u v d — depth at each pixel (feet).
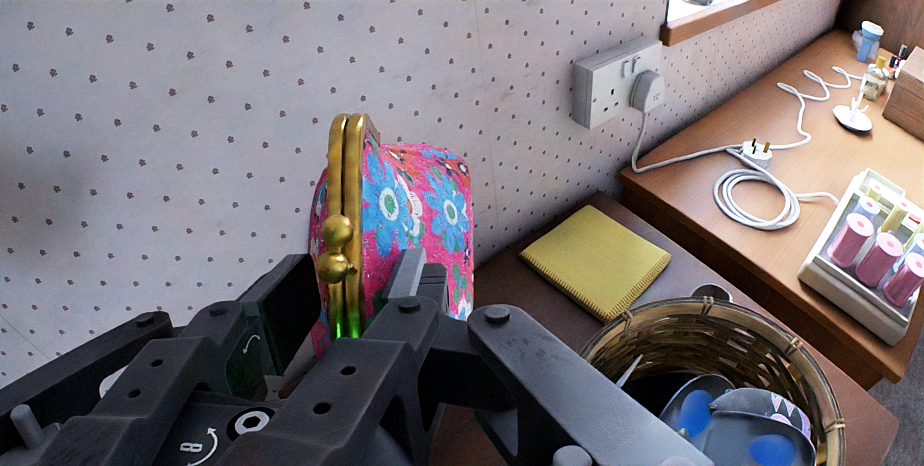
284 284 0.372
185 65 0.897
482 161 1.721
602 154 2.222
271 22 0.973
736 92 2.910
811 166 2.168
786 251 1.788
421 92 1.373
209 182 1.098
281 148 1.186
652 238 1.980
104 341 0.253
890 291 1.363
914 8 2.869
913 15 2.919
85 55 0.725
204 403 0.206
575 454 0.166
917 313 1.430
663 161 2.304
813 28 3.392
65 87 0.726
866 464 1.110
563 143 1.970
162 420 0.172
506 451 0.254
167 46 0.845
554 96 1.758
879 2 3.198
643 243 1.928
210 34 0.896
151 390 0.181
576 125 1.954
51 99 0.714
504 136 1.716
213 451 0.169
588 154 2.143
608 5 1.639
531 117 1.747
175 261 1.147
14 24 0.566
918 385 3.146
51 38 0.649
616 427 0.179
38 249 0.841
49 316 0.935
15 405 0.168
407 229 0.458
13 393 0.178
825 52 3.210
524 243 2.042
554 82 1.711
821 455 0.942
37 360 0.952
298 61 1.076
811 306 1.584
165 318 0.290
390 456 0.176
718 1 2.145
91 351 0.238
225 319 0.290
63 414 0.200
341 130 0.387
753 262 1.780
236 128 1.069
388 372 0.205
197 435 0.179
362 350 0.222
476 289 1.889
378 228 0.413
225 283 1.301
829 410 0.954
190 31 0.861
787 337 1.119
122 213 0.972
